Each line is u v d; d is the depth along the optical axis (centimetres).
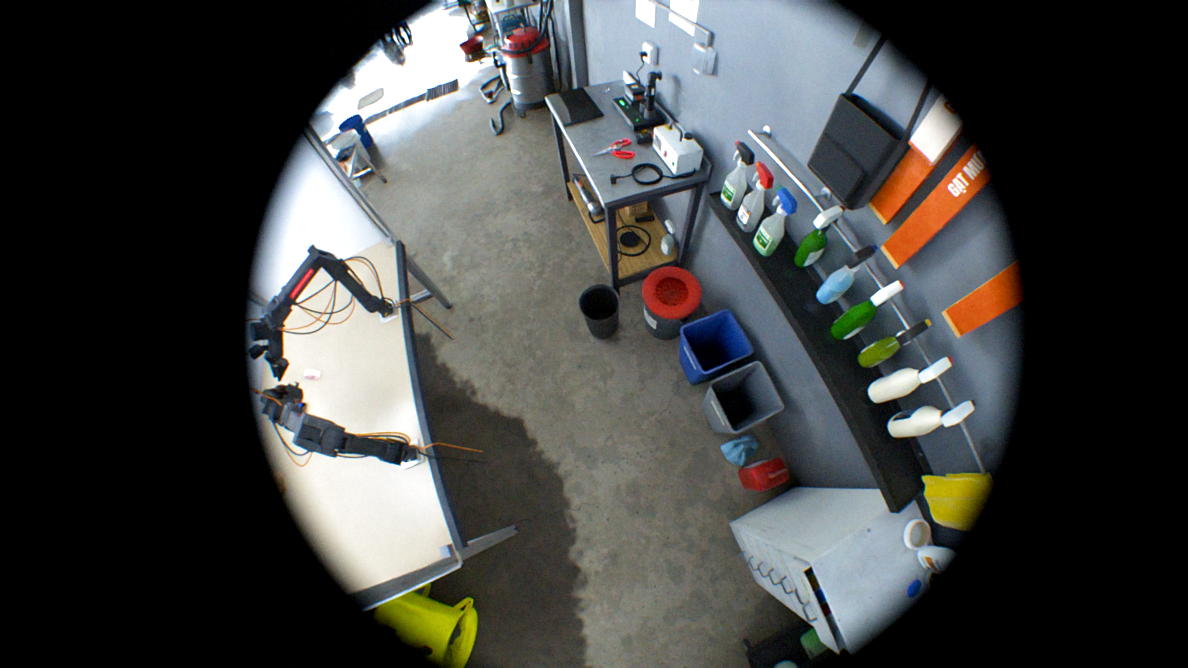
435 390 184.2
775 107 89.4
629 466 170.8
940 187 50.5
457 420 177.7
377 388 113.5
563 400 184.2
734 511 161.5
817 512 110.9
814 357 96.2
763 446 175.2
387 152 278.5
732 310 174.0
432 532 94.2
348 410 109.3
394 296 129.9
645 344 198.4
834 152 67.0
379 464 102.1
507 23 313.7
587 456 172.4
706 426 179.7
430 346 195.3
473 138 279.8
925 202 55.2
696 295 170.0
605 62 194.2
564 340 198.5
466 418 178.4
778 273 107.2
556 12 240.1
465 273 217.0
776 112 90.0
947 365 61.1
